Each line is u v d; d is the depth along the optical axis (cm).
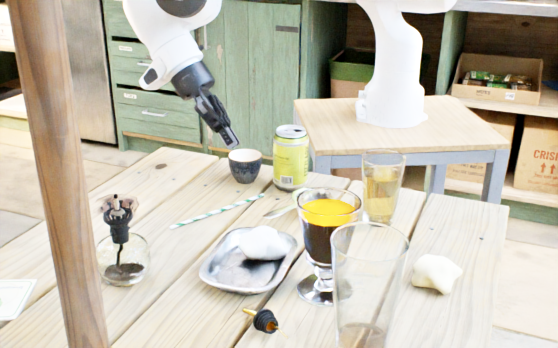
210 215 105.4
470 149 143.9
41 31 44.7
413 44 146.0
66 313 55.7
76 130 49.5
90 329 56.5
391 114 152.3
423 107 168.4
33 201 272.1
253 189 115.2
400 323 79.3
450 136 148.1
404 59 147.0
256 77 274.4
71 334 56.7
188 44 114.8
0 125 357.7
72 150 49.5
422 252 95.2
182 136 303.1
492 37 287.6
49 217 51.5
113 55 300.1
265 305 82.7
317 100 173.6
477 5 226.1
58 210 50.9
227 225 103.4
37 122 47.6
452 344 75.6
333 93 277.6
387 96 151.4
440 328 78.4
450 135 148.7
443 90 247.4
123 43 294.6
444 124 155.9
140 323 78.9
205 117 113.1
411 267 91.3
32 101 46.9
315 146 141.5
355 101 173.0
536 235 247.8
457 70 261.3
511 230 251.4
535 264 227.9
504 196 254.6
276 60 267.3
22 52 45.3
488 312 81.5
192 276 88.7
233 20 267.6
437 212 107.4
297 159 111.1
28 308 81.7
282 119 277.8
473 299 84.2
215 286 83.2
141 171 122.3
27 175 297.0
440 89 246.6
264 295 84.8
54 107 47.2
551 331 192.7
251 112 282.5
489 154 145.3
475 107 247.1
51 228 51.9
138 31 115.3
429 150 142.8
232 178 119.7
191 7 105.8
